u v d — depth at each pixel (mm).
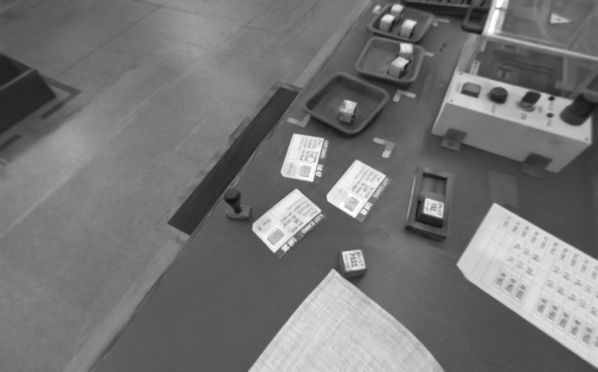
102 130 1665
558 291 415
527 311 403
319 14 2289
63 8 2450
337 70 704
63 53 2092
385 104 636
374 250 458
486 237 462
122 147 1591
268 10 2343
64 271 1225
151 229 1319
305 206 502
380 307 411
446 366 372
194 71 1938
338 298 420
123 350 392
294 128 604
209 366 379
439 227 470
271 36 2139
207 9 2377
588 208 488
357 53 739
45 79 1931
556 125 485
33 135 1658
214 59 2005
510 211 488
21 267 1239
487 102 519
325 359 371
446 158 552
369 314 407
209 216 498
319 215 493
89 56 2063
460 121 538
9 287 1194
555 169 523
